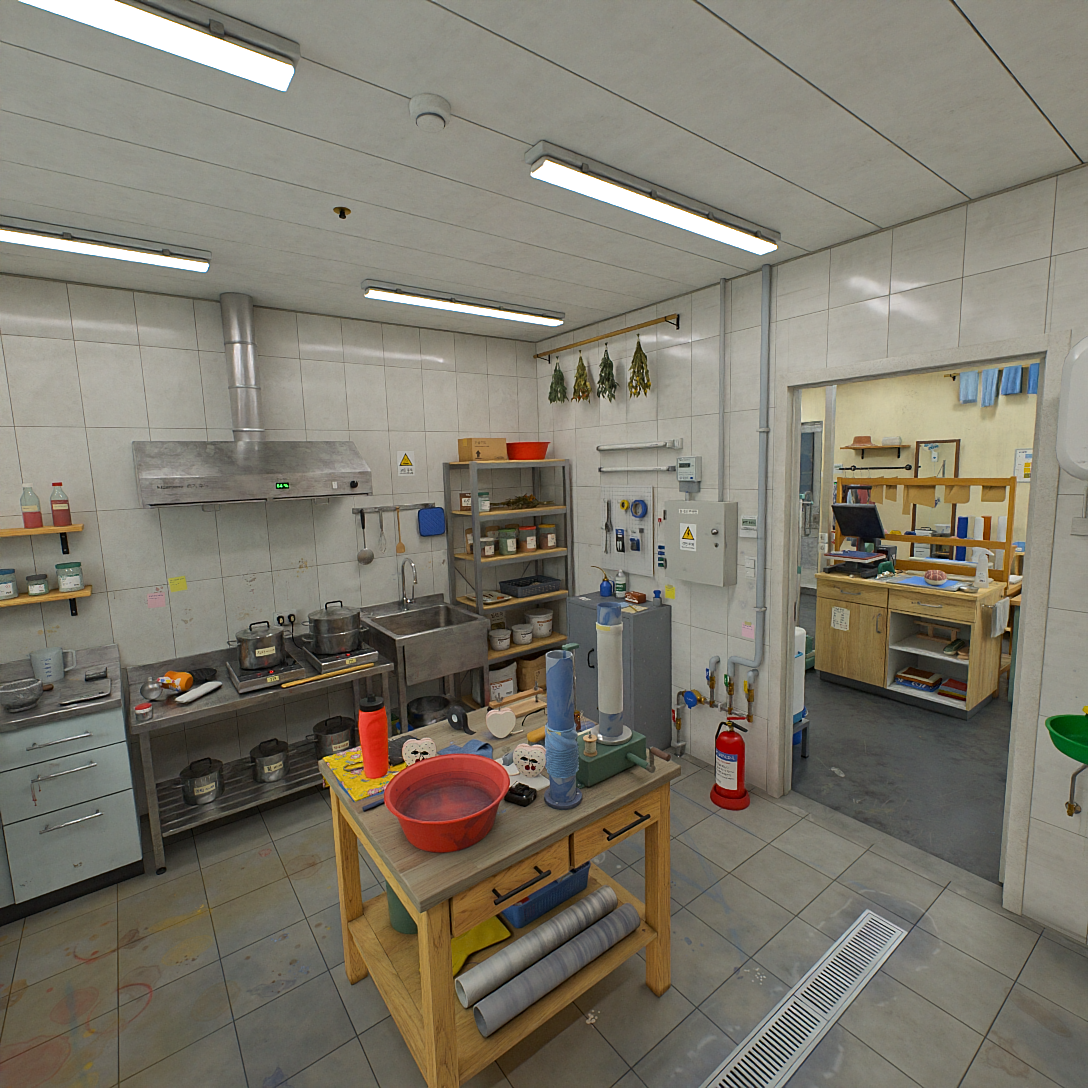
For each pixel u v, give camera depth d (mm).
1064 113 1552
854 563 4340
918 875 2392
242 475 2677
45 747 2255
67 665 2727
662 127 1560
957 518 5882
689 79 1367
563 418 4050
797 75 1367
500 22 1174
